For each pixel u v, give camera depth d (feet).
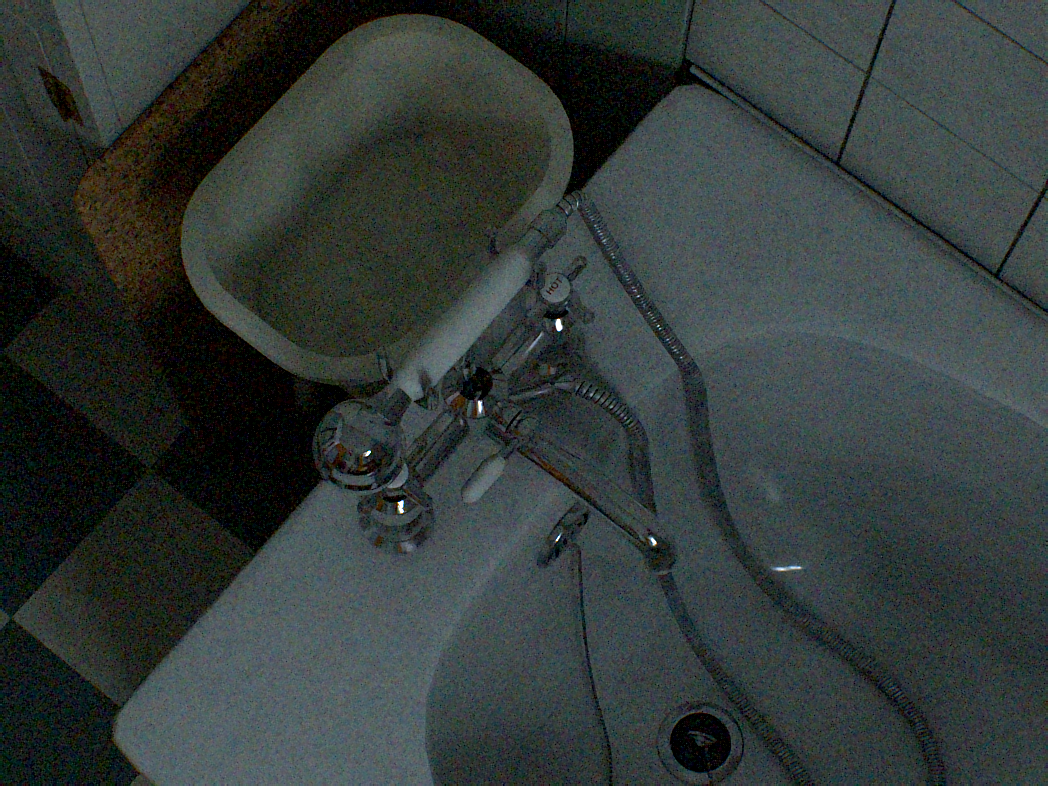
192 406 6.992
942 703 6.701
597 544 6.112
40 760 7.068
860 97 5.471
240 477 7.404
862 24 5.182
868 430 6.115
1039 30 4.728
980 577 6.542
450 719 5.678
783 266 5.721
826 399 6.016
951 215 5.627
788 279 5.709
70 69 5.356
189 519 7.350
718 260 5.721
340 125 6.031
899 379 5.777
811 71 5.518
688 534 6.621
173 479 7.395
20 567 7.279
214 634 5.353
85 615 7.231
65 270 7.303
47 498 7.361
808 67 5.512
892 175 5.666
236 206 5.828
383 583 5.407
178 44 5.680
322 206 6.156
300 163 5.972
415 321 6.049
